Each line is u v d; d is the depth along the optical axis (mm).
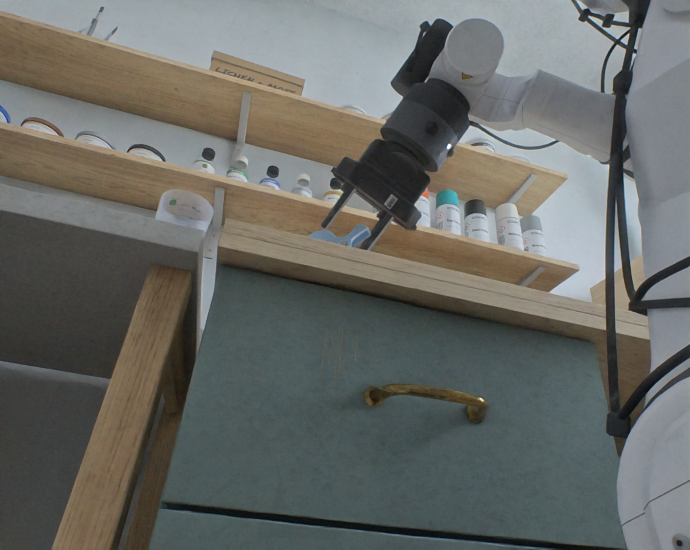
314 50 1621
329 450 413
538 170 1315
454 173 1354
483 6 1720
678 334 235
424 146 531
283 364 441
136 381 439
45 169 1034
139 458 421
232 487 377
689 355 203
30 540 765
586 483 466
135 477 421
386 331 489
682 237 250
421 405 459
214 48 1484
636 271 1222
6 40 1096
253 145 1328
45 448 834
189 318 622
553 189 1375
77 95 1219
